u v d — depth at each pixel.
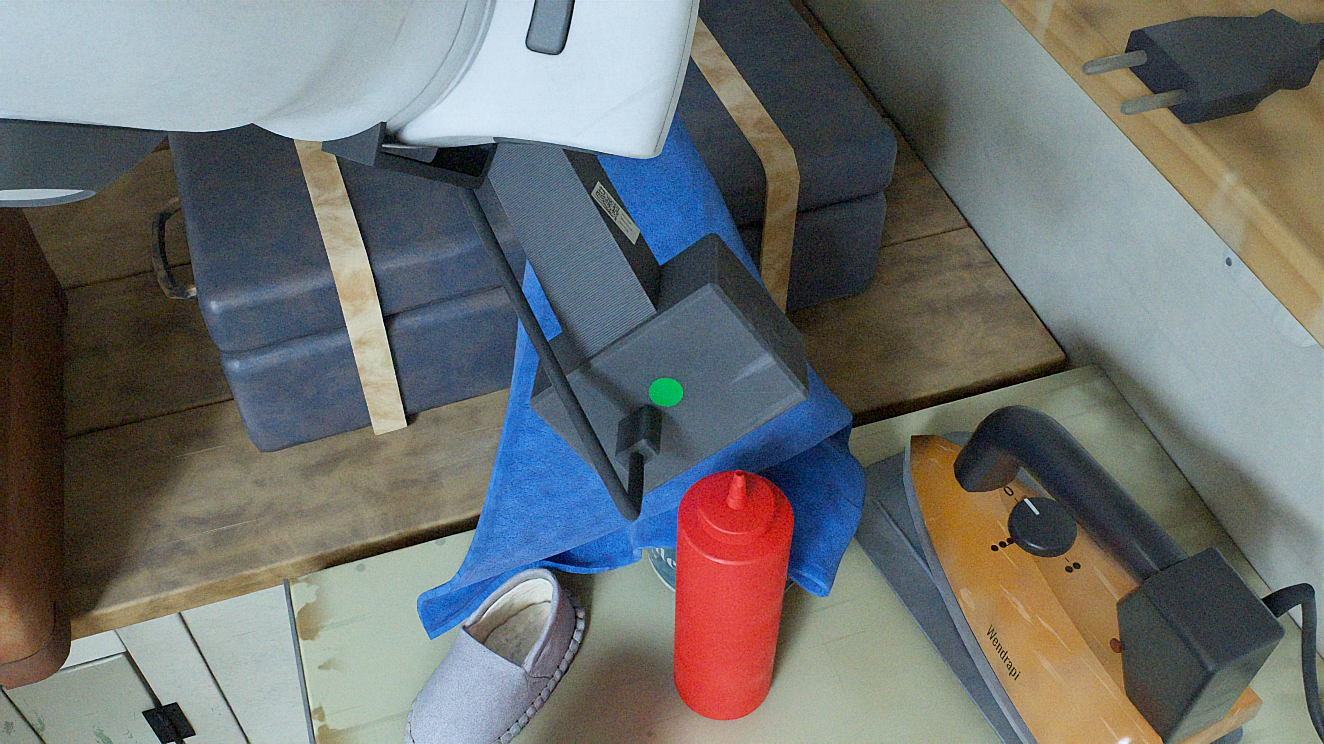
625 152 0.318
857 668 0.721
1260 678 0.718
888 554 0.761
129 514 0.814
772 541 0.589
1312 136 0.338
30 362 0.811
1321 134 0.339
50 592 0.740
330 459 0.845
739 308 0.338
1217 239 0.732
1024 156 0.912
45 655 0.725
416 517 0.814
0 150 0.264
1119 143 0.800
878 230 0.897
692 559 0.595
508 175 0.359
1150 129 0.354
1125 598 0.602
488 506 0.613
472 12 0.305
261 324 0.754
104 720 0.884
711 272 0.338
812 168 0.829
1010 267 0.969
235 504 0.820
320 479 0.834
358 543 0.801
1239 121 0.343
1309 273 0.308
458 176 0.348
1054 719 0.647
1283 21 0.350
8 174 0.271
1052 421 0.658
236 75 0.249
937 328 0.929
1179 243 0.766
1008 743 0.680
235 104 0.260
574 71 0.313
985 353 0.912
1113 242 0.832
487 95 0.316
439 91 0.314
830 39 1.177
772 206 0.833
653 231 0.544
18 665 0.718
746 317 0.339
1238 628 0.572
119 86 0.233
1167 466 0.819
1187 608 0.577
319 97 0.288
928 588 0.745
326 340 0.787
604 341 0.348
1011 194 0.942
